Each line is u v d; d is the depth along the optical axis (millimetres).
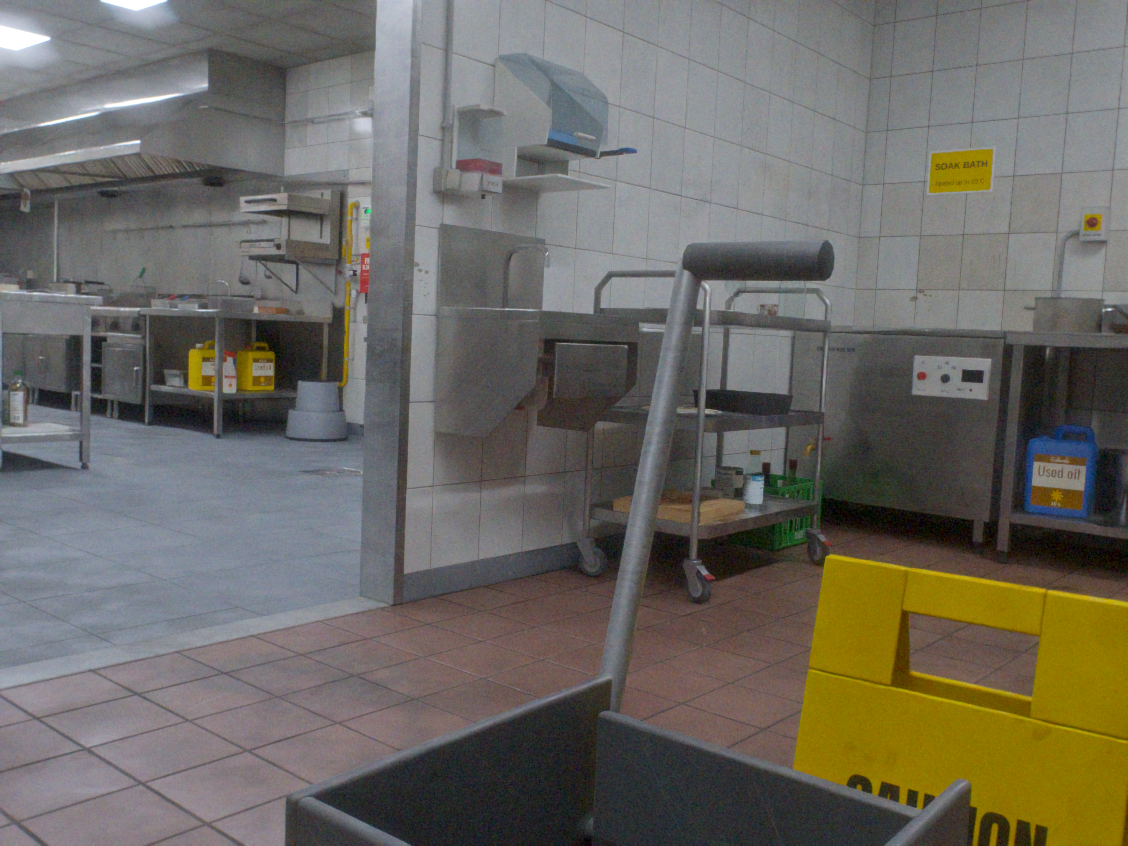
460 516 3185
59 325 5185
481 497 3248
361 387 7579
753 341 4412
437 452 3089
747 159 4247
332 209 7592
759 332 4443
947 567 3906
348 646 2607
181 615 2811
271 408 8315
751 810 671
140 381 7590
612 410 3414
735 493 3885
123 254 9769
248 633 2677
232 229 8584
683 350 825
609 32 3515
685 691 2389
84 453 5337
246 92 7786
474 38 3052
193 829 1641
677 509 3341
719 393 3739
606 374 3000
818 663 1007
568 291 3473
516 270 3256
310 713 2148
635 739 725
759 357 4462
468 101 3057
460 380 2976
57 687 2229
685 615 3057
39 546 3556
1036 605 915
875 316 5043
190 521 4113
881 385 4387
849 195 4966
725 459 4326
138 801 1724
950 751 929
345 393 7701
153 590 3054
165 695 2212
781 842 658
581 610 3053
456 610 2989
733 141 4155
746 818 673
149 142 7254
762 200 4364
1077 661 889
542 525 3481
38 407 8659
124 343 7761
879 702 970
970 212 4735
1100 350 4409
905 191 4926
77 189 9781
